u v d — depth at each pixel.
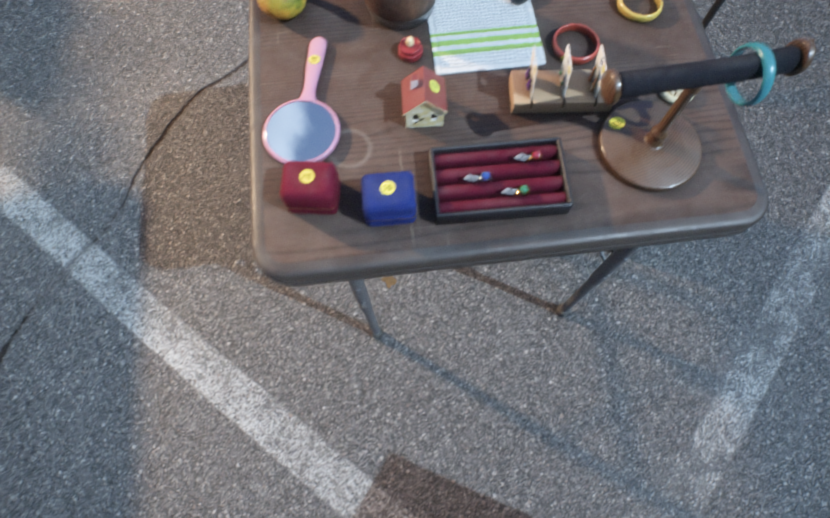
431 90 0.733
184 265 1.503
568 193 0.709
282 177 0.698
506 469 1.315
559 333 1.425
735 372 1.384
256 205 0.742
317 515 1.285
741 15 1.779
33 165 1.620
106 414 1.369
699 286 1.463
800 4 1.785
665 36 0.832
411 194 0.684
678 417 1.349
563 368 1.394
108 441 1.346
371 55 0.825
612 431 1.341
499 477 1.309
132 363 1.412
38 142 1.647
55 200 1.578
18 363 1.415
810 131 1.624
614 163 0.742
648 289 1.462
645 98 0.793
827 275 1.469
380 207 0.679
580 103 0.765
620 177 0.741
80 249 1.524
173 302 1.467
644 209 0.732
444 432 1.345
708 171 0.751
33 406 1.377
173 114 1.672
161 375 1.401
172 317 1.453
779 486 1.290
